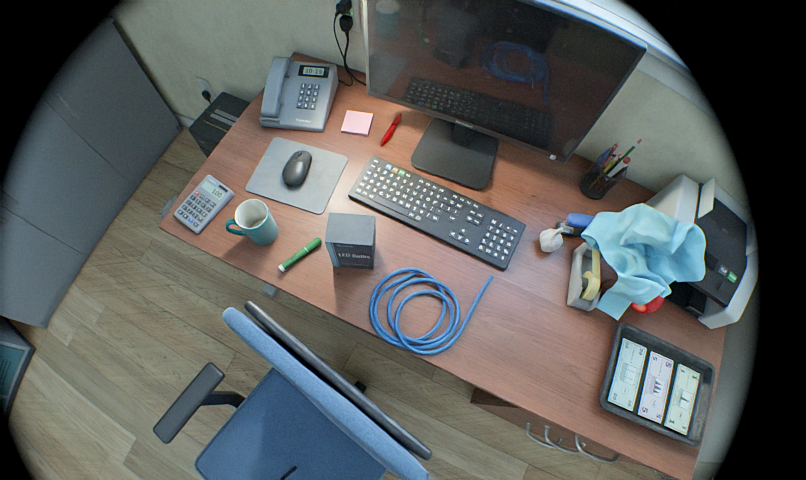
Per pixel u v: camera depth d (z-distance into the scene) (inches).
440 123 36.27
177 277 63.46
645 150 30.72
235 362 58.75
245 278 63.14
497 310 30.78
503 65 23.96
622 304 28.32
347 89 38.54
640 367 28.70
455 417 55.57
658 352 29.20
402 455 19.10
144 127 63.23
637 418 26.63
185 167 70.68
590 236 30.27
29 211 48.21
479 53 23.88
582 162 35.24
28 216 48.38
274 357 20.71
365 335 59.69
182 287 62.87
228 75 50.98
